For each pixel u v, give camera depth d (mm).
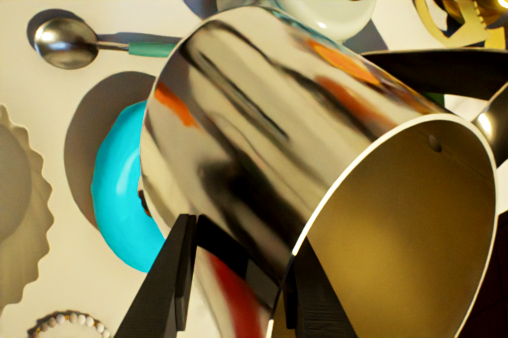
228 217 122
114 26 345
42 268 362
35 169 321
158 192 158
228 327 125
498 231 1580
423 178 163
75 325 376
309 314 96
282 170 113
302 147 113
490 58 153
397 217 176
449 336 152
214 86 143
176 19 354
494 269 1603
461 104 421
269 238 110
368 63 137
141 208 345
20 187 348
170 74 161
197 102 145
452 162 147
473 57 156
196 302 396
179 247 119
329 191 103
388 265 175
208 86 144
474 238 148
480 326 1631
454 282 154
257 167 119
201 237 133
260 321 110
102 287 376
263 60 139
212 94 141
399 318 165
